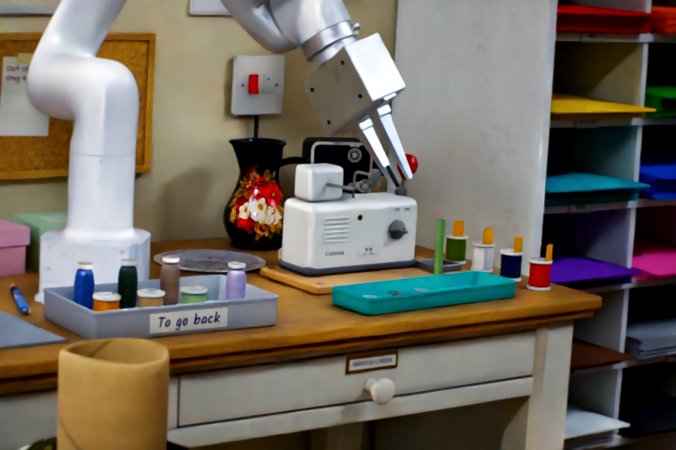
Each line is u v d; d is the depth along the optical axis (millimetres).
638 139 2680
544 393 2315
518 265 2386
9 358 1833
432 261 2405
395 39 2745
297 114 2657
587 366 2661
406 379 2175
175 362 1945
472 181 2612
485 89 2577
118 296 1956
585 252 2781
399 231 2345
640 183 2654
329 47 2319
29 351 1867
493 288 2252
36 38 2361
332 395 2109
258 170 2497
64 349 570
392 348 2156
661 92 2706
